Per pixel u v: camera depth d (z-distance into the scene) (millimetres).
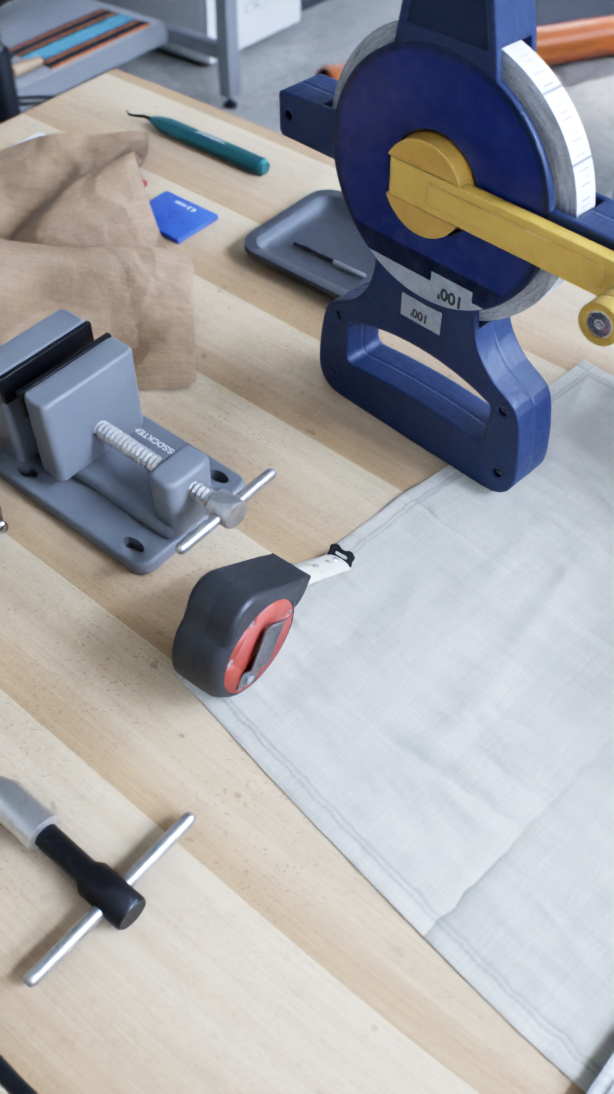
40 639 477
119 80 845
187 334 620
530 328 625
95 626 481
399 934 387
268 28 2778
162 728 446
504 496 532
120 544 503
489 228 422
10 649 473
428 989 373
